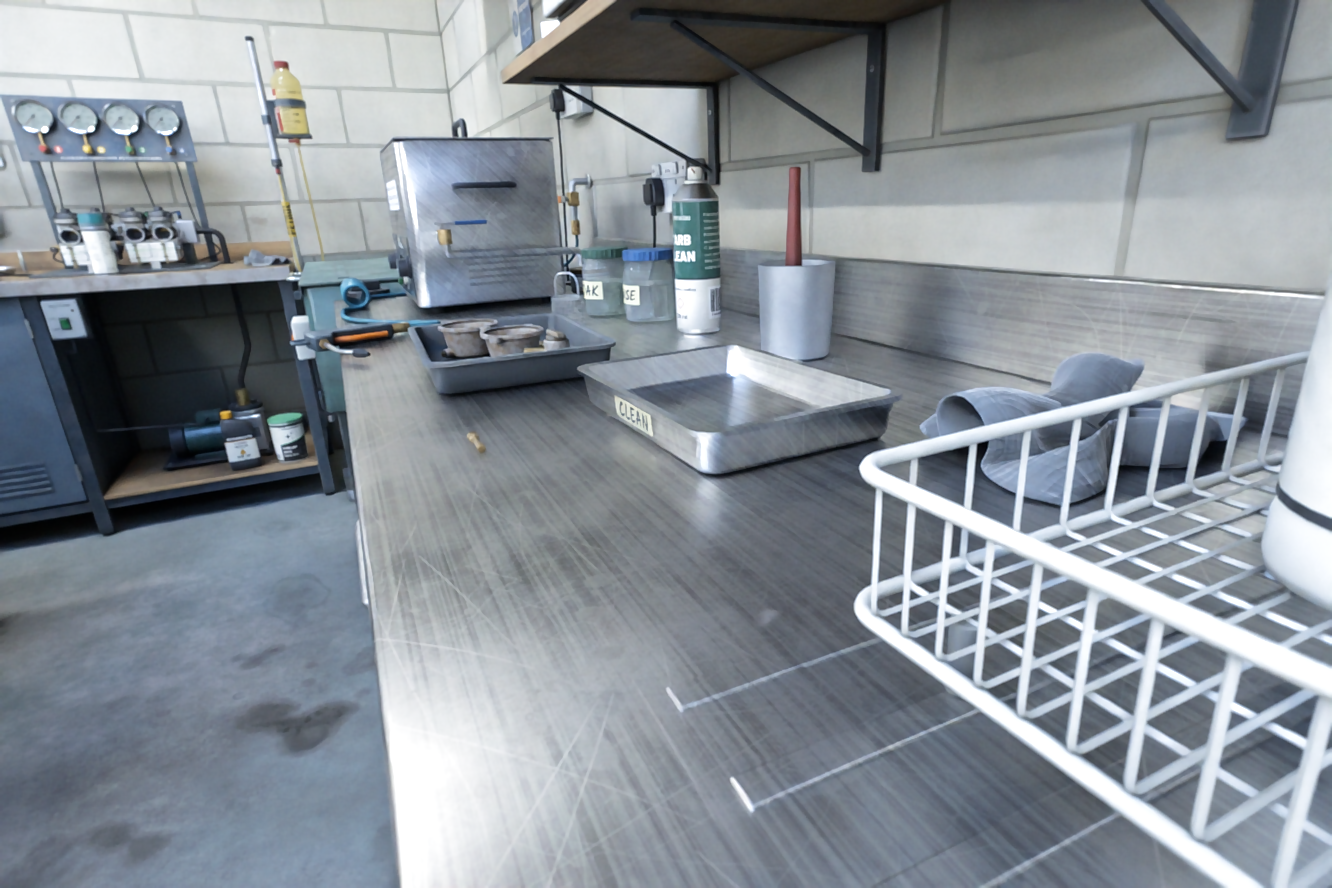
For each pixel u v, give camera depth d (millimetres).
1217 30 528
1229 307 528
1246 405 528
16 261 2772
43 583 2299
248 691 1729
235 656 1868
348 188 3184
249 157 3007
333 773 1464
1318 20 479
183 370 3111
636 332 1029
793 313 785
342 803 1390
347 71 3070
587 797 228
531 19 1976
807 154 981
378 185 3229
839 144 912
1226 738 195
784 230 1055
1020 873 197
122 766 1518
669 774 235
